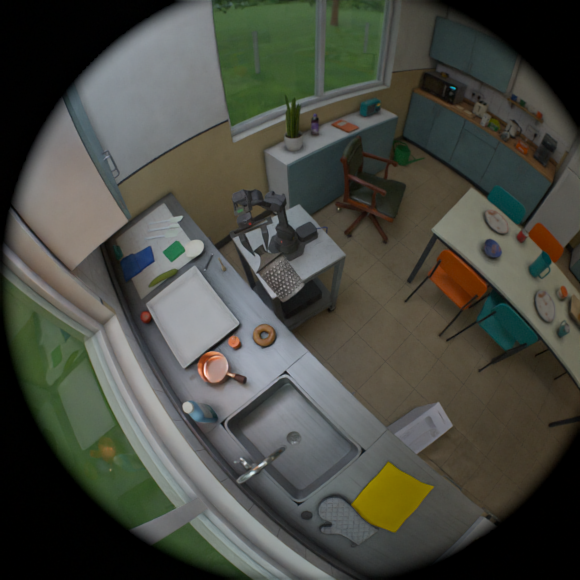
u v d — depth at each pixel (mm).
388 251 2565
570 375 1234
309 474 1086
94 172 633
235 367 1166
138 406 847
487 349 2073
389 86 2478
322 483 932
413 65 2401
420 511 815
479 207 1885
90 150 572
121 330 1024
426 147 3288
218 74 1306
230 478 863
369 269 2467
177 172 1661
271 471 1000
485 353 2056
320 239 1620
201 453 843
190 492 678
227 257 2525
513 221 1950
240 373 1154
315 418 1230
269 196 1186
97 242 807
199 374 1080
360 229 2689
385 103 2674
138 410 823
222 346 1212
